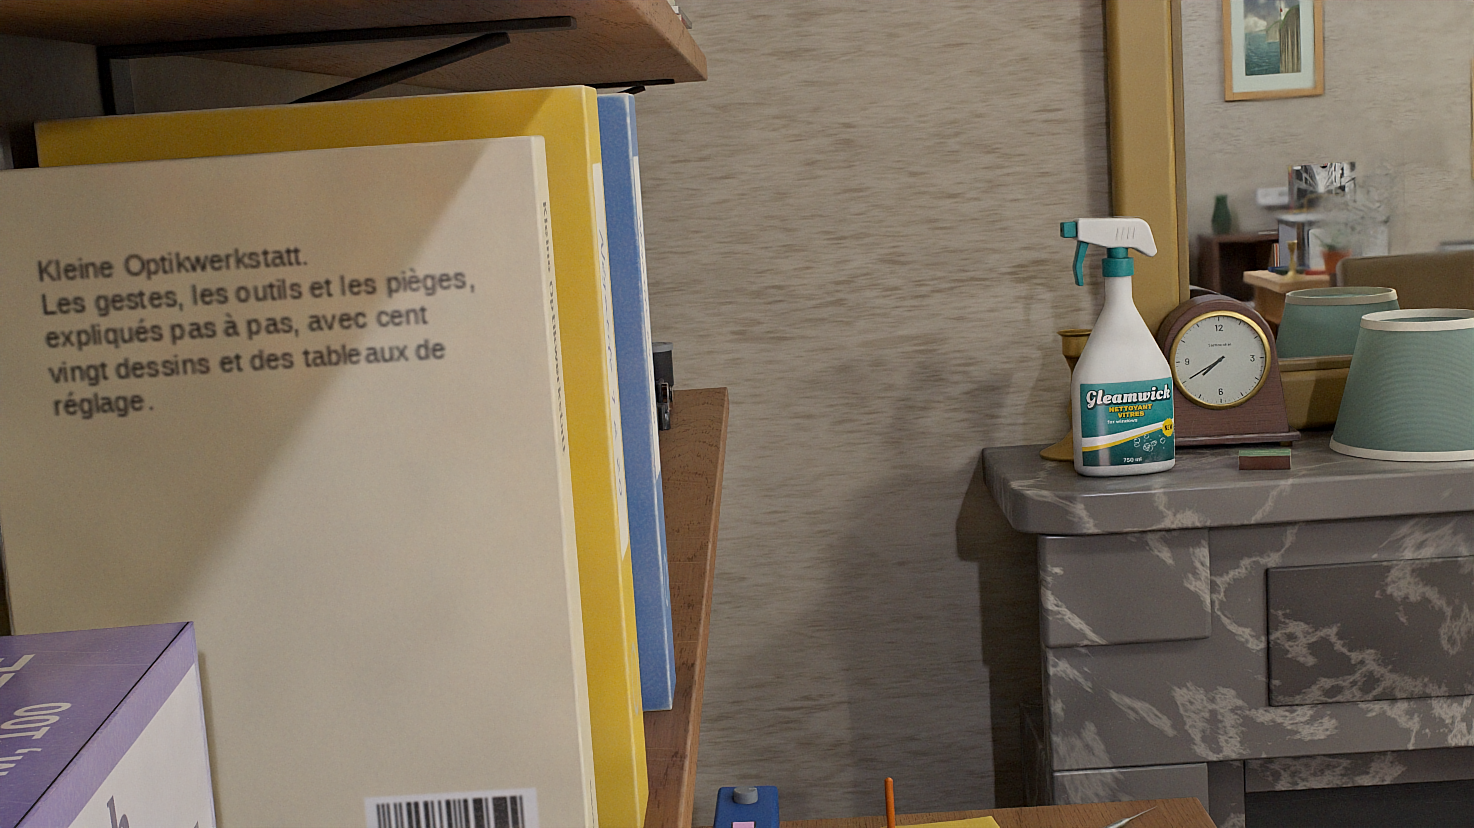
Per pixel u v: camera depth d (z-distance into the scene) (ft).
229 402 1.792
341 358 1.785
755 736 7.404
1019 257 7.120
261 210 1.765
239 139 1.958
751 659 7.358
